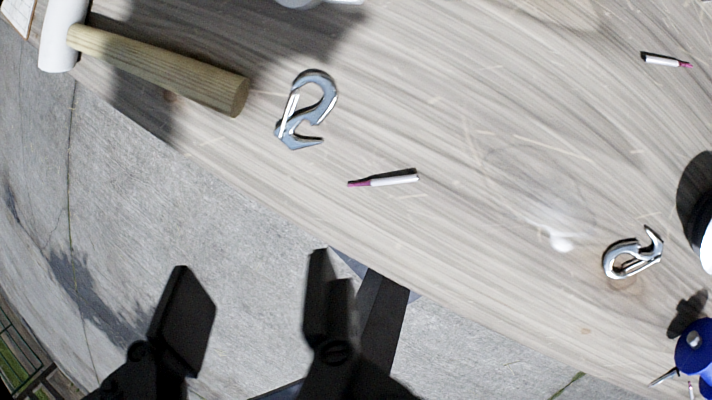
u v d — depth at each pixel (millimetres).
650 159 234
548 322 308
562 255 283
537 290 299
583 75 230
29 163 1812
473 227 294
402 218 306
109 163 1526
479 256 301
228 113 283
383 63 265
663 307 271
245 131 312
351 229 321
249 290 1546
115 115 1414
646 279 268
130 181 1521
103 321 2155
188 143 332
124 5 295
